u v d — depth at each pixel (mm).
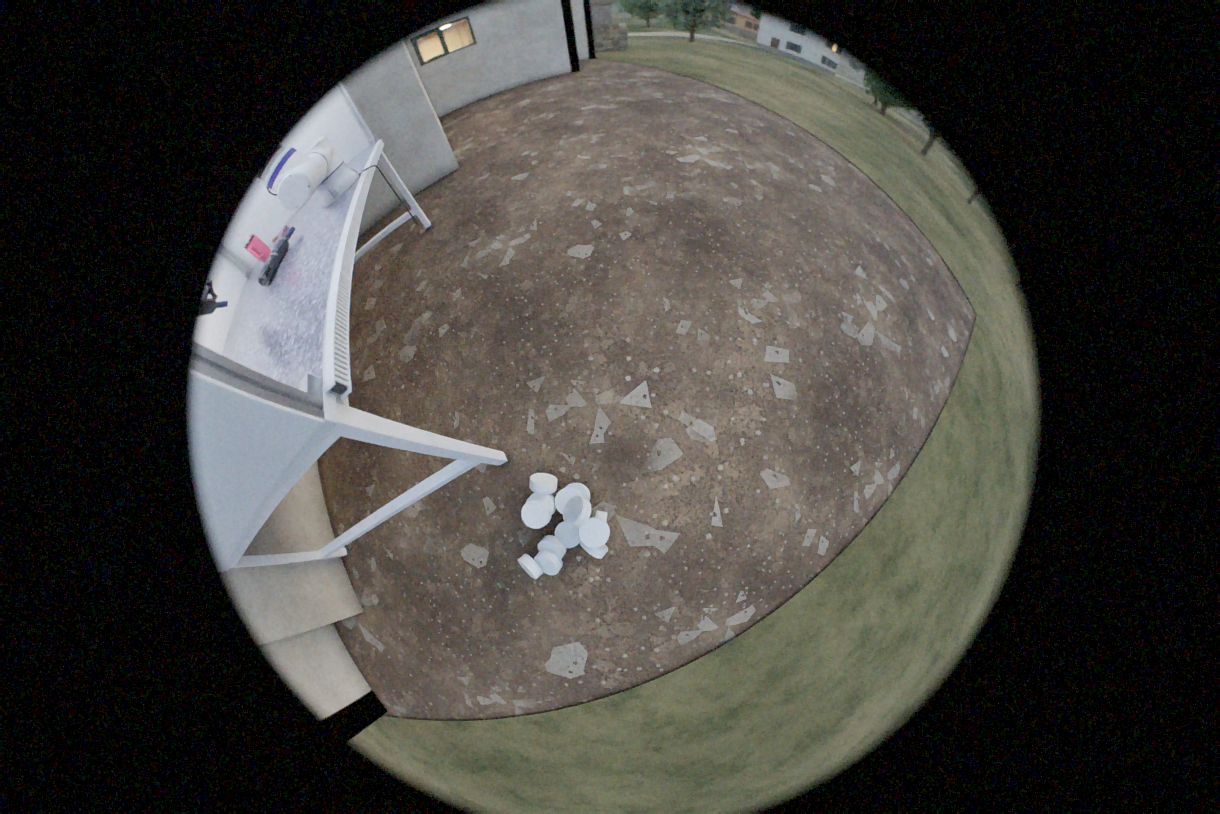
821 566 942
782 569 959
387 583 988
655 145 1678
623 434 1132
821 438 1083
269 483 257
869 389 1124
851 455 1053
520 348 1245
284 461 264
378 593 970
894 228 1474
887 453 1037
